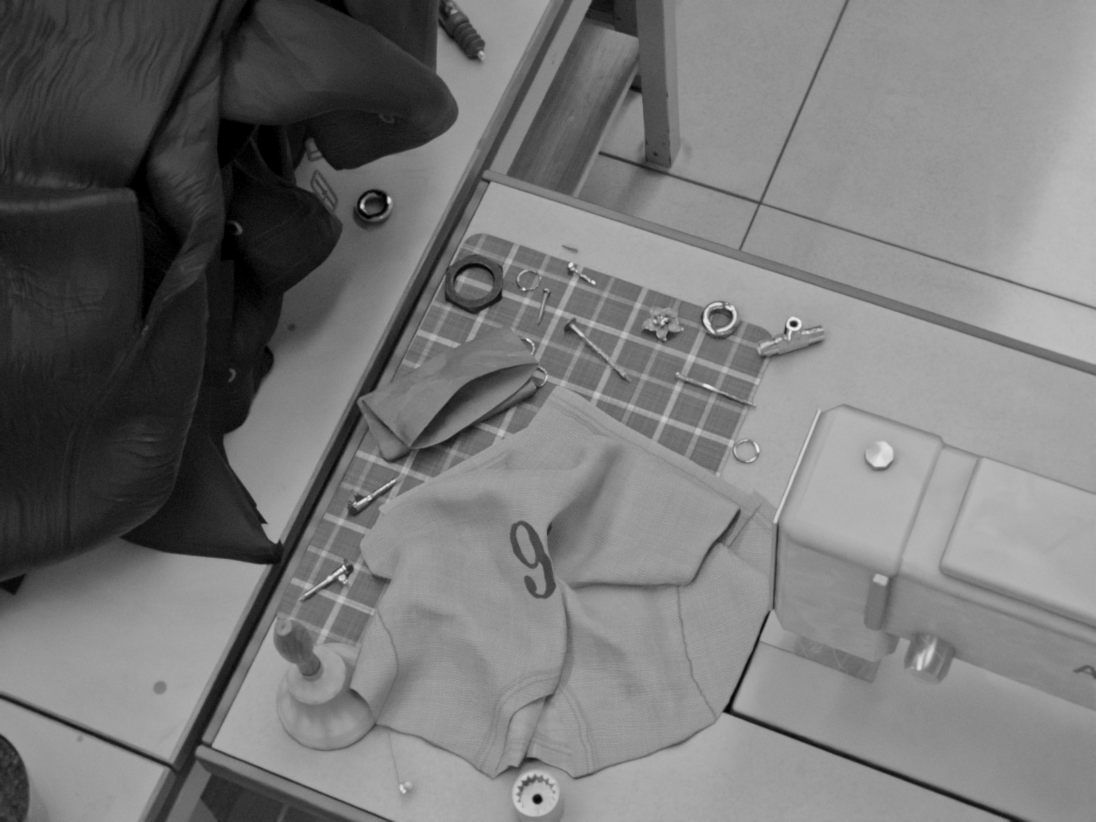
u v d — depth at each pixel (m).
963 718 1.511
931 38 2.675
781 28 2.701
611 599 1.564
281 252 1.595
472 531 1.585
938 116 2.623
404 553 1.556
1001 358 1.635
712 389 1.637
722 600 1.548
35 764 1.551
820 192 2.588
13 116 1.417
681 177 2.615
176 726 1.555
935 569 1.282
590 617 1.536
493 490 1.549
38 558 1.526
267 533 1.619
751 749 1.513
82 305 1.419
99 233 1.406
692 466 1.609
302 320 1.700
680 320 1.670
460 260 1.701
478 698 1.536
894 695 1.522
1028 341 2.475
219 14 1.440
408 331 1.688
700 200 2.597
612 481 1.603
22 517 1.519
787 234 2.565
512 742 1.506
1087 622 1.254
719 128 2.641
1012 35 2.667
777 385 1.640
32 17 1.428
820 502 1.303
